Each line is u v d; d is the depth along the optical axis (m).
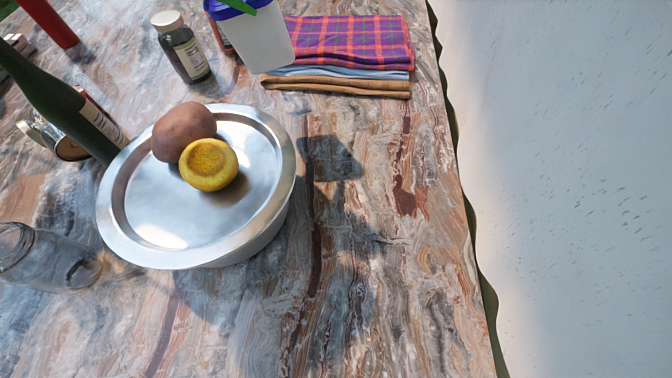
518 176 0.322
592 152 0.211
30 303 0.403
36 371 0.357
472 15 0.469
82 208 0.482
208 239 0.331
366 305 0.376
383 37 0.643
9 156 0.556
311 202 0.463
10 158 0.553
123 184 0.375
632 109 0.182
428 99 0.572
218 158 0.352
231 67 0.666
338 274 0.399
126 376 0.349
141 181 0.381
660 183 0.171
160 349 0.362
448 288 0.381
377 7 0.770
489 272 0.372
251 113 0.418
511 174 0.338
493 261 0.356
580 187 0.221
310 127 0.551
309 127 0.551
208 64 0.642
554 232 0.255
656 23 0.176
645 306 0.175
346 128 0.544
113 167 0.379
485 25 0.424
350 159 0.504
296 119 0.564
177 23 0.544
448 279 0.387
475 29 0.449
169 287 0.403
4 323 0.390
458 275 0.389
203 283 0.403
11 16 0.865
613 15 0.205
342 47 0.635
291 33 0.664
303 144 0.529
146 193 0.370
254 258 0.418
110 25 0.802
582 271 0.234
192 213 0.351
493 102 0.367
